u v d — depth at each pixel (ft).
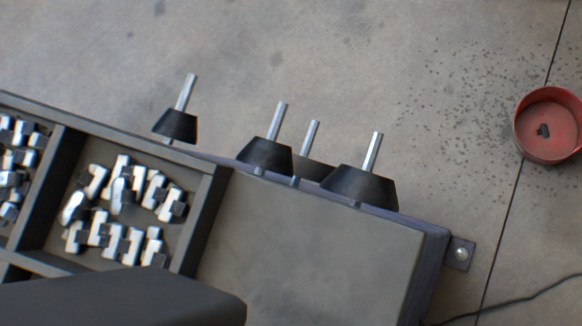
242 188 2.308
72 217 2.258
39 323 0.942
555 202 4.937
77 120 2.260
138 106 5.411
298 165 3.572
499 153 5.048
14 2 5.709
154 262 2.235
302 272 2.231
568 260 4.848
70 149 2.324
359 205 3.033
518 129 5.056
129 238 2.261
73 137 2.321
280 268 2.241
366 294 2.197
